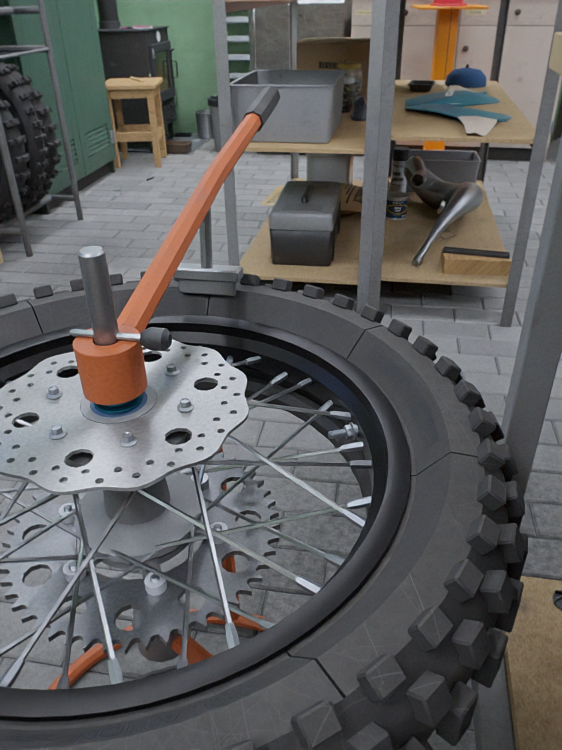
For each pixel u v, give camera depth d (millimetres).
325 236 1999
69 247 2598
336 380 642
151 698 343
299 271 2032
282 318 719
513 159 3731
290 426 1525
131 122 4024
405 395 580
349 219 2468
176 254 596
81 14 3074
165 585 530
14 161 2366
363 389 604
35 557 514
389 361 617
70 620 446
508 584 396
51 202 3051
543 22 3297
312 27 3499
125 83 3522
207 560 559
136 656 1006
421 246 2151
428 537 413
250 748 289
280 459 601
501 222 2776
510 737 749
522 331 718
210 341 728
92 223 2860
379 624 355
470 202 2127
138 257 2495
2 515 471
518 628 856
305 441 1474
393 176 2613
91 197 3214
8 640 1034
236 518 606
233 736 304
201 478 606
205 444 467
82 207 3074
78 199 2850
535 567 1145
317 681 327
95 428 487
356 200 2419
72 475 440
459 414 527
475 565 399
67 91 3012
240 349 716
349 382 623
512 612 418
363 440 581
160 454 458
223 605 418
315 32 3510
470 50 3430
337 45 2386
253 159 3847
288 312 717
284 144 1821
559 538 1206
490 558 413
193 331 734
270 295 731
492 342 1859
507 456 494
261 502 620
